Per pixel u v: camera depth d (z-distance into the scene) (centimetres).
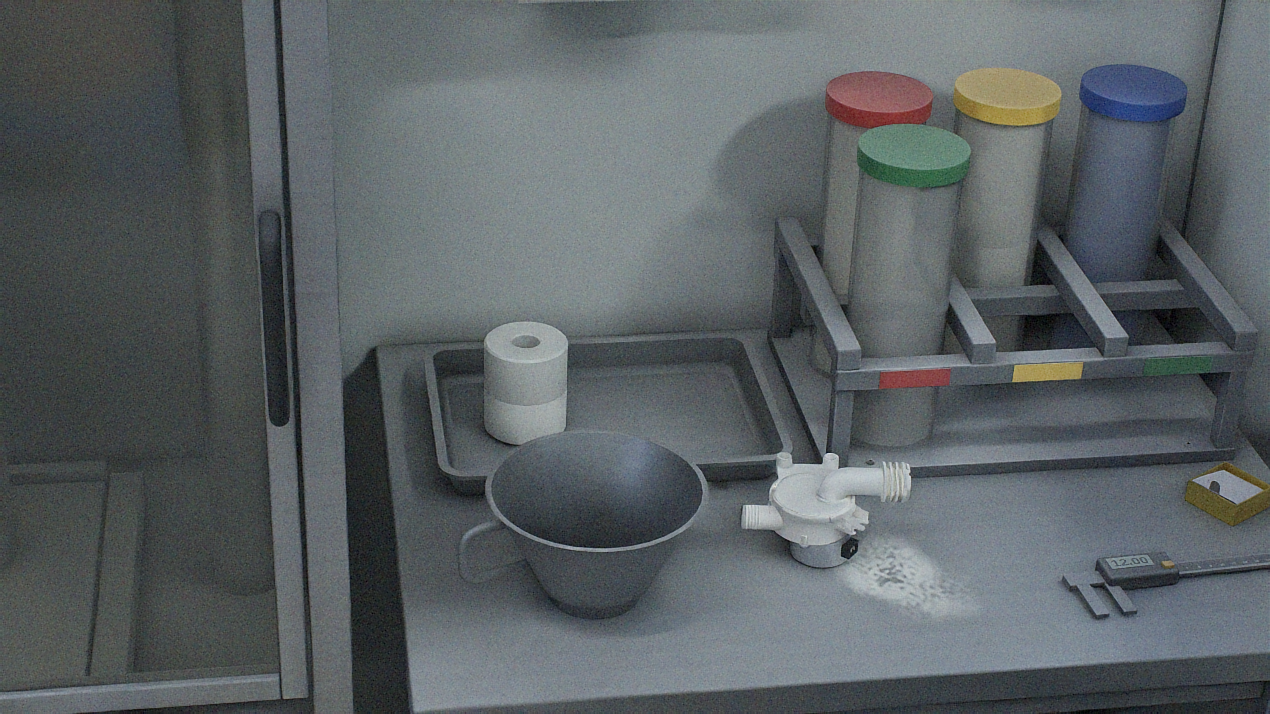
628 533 172.6
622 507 173.0
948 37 197.8
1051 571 175.9
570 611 168.3
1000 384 199.3
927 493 185.2
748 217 203.8
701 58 195.1
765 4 193.5
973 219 193.7
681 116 197.6
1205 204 206.6
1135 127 190.5
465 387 197.7
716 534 178.8
